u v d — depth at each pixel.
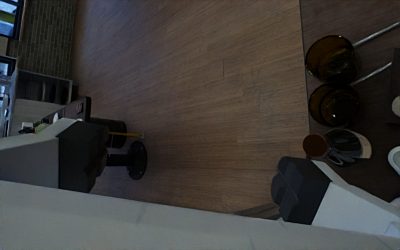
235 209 1.448
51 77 3.564
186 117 1.865
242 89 1.511
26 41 3.872
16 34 3.839
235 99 1.542
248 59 1.504
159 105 2.145
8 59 3.711
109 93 2.950
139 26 2.589
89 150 0.065
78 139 0.065
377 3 0.430
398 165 0.360
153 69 2.285
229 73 1.603
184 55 1.970
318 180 0.070
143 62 2.436
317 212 0.073
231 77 1.586
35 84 3.799
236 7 1.622
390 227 0.053
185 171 1.804
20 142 0.056
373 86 0.421
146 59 2.401
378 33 0.419
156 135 2.126
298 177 0.073
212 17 1.781
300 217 0.075
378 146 0.406
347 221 0.066
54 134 0.064
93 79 3.403
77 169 0.067
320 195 0.072
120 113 2.675
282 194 0.083
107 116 2.916
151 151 2.156
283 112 1.297
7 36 3.781
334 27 0.479
